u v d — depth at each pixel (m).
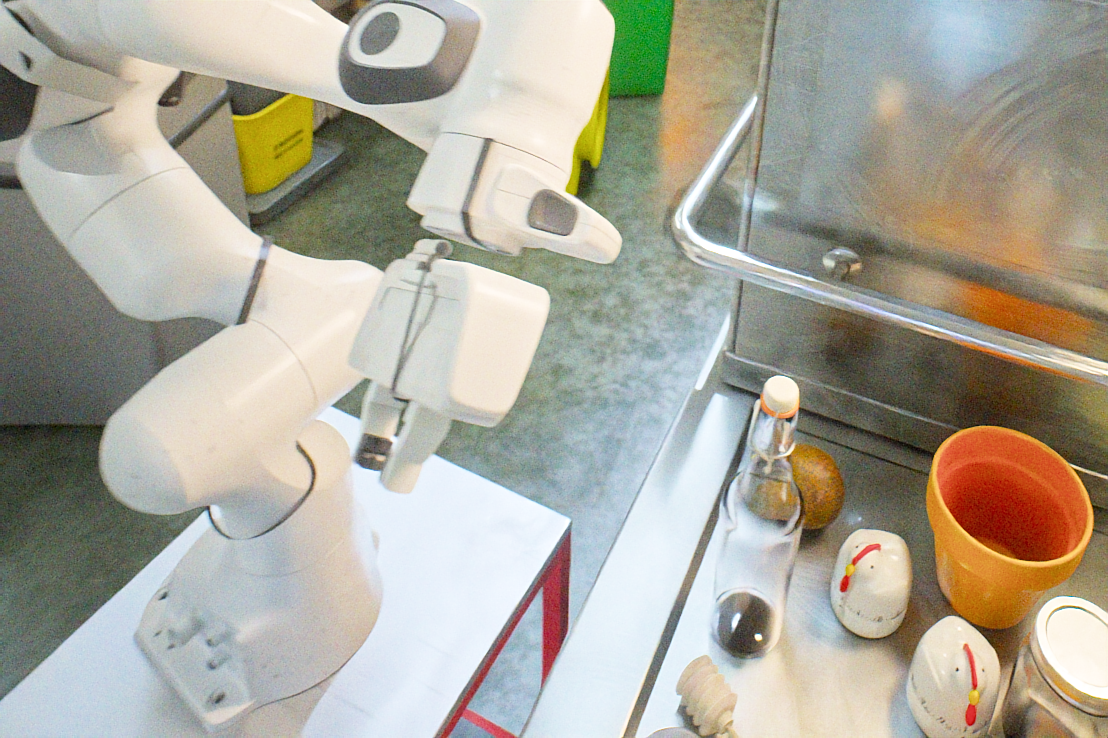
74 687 0.914
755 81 3.512
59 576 1.679
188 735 0.879
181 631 0.890
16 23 0.713
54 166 0.791
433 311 0.534
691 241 0.940
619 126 3.131
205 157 1.909
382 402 0.567
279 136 2.560
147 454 0.701
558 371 2.162
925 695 0.750
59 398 1.877
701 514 0.904
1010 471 0.894
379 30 0.604
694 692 0.743
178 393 0.727
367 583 0.946
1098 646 0.710
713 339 2.298
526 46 0.585
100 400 1.877
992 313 0.918
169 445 0.704
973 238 0.889
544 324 2.289
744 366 1.046
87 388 1.864
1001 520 0.907
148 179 0.805
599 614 0.808
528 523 1.071
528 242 0.585
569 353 2.213
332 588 0.892
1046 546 0.865
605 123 3.139
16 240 1.708
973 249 0.894
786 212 0.949
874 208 0.911
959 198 0.877
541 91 0.579
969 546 0.783
